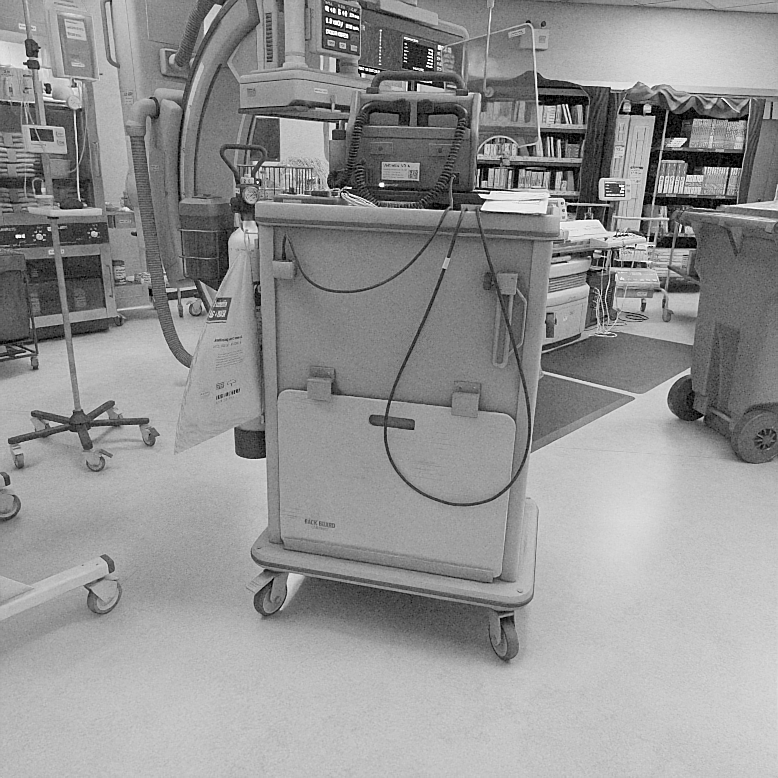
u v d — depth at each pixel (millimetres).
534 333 1507
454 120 1708
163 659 1695
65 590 1729
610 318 5926
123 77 3691
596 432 3307
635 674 1699
